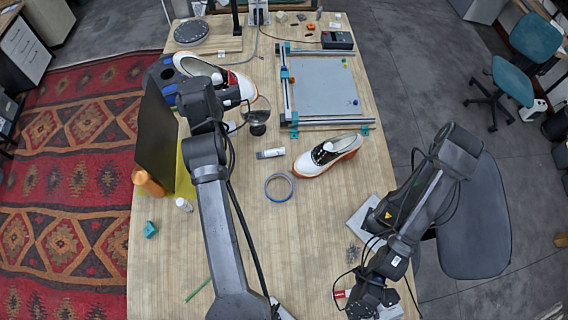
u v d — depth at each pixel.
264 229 0.758
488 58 2.345
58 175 1.498
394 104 1.930
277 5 1.293
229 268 0.298
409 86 2.027
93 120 1.709
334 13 1.214
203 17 1.152
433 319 1.293
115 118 1.726
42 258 1.239
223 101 0.480
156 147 0.665
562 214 1.617
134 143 1.650
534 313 1.274
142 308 0.626
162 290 0.656
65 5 1.934
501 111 2.024
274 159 0.855
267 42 1.087
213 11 1.269
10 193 1.387
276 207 0.789
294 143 0.884
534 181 1.735
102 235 1.368
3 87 1.637
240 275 0.298
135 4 2.367
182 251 0.711
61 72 1.912
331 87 0.974
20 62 1.517
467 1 2.415
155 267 0.682
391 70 2.087
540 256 1.460
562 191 1.714
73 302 1.163
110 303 1.205
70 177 1.501
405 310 0.673
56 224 1.352
